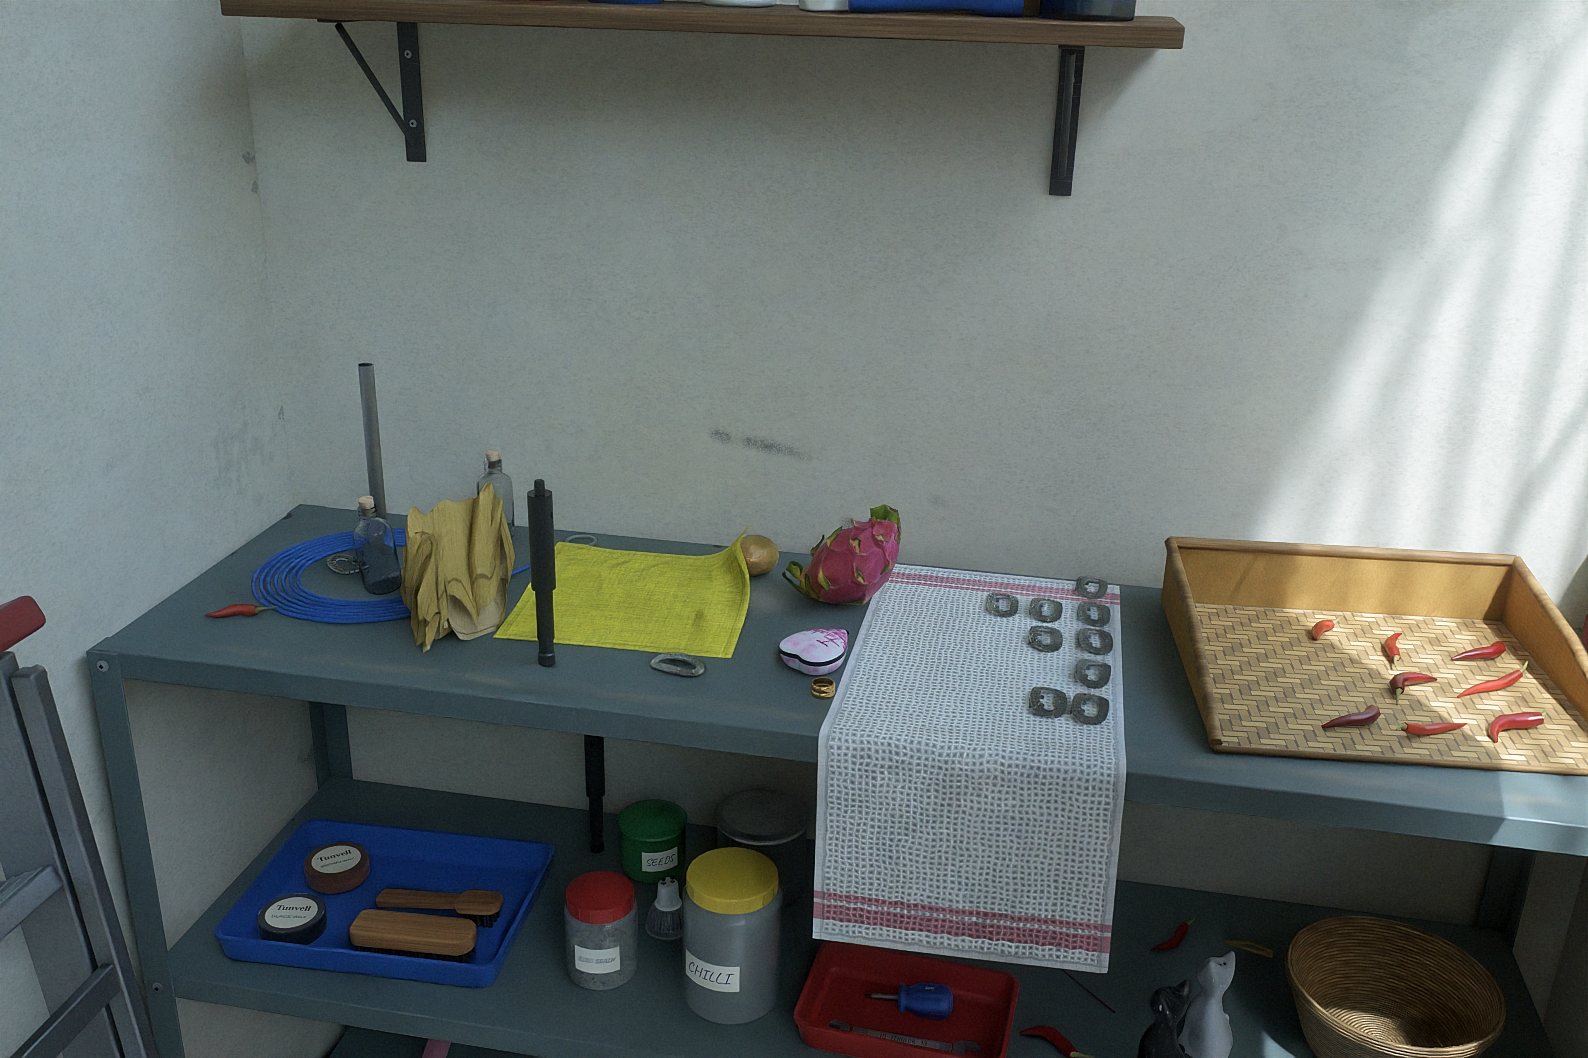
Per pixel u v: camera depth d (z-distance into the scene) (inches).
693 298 61.30
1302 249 55.86
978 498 62.06
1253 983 59.85
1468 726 50.09
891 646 54.95
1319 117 54.06
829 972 59.58
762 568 60.00
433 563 52.51
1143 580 61.96
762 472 63.56
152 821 59.92
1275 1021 57.74
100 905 49.28
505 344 63.72
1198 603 59.09
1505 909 63.25
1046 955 49.87
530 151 60.36
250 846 67.80
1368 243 55.32
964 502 62.25
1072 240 57.41
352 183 62.39
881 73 56.52
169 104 56.59
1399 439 57.75
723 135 58.58
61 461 52.34
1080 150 56.13
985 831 48.56
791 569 58.34
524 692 51.17
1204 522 60.52
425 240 62.69
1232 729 49.52
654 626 56.14
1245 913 64.22
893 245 58.85
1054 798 47.61
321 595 58.31
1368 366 56.96
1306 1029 55.60
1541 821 45.00
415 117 60.63
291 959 59.05
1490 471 57.51
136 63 54.39
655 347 62.42
